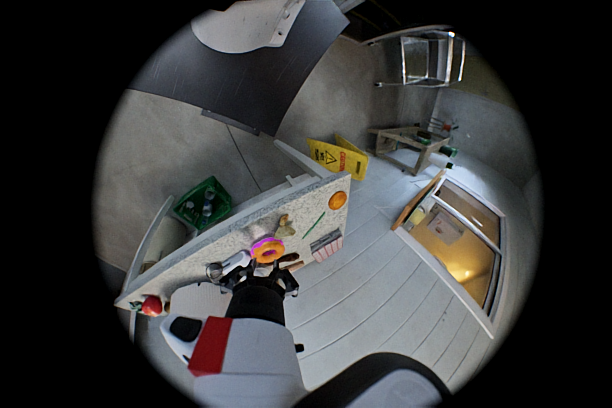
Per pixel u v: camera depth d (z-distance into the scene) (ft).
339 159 2.850
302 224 1.123
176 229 2.131
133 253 1.490
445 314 0.970
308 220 1.132
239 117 0.501
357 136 4.095
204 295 0.717
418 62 1.580
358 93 2.863
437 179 2.072
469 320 0.715
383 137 3.864
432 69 2.836
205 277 0.830
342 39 1.471
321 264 1.979
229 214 3.143
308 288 1.728
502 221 1.480
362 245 2.112
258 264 1.170
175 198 2.043
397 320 1.170
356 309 1.409
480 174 3.142
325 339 1.171
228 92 0.381
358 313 1.365
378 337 1.074
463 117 3.854
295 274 1.902
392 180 3.332
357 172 2.921
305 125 2.935
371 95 3.076
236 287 0.430
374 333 1.125
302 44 0.347
